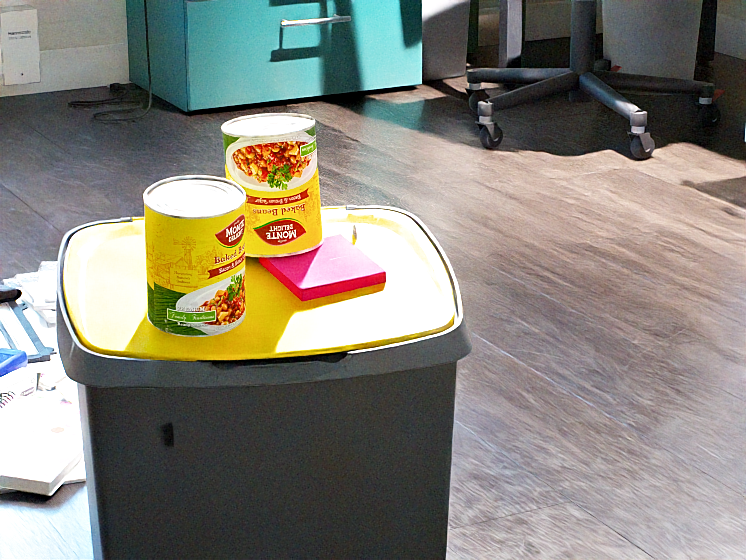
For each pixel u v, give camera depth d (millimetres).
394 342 1423
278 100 4265
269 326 1432
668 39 4258
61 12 4329
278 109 4181
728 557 2090
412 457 1462
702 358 2685
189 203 1396
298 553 1457
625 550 2108
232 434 1414
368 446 1444
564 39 4943
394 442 1451
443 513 1492
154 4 4212
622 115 3770
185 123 4056
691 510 2206
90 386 1404
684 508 2211
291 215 1505
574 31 3909
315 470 1437
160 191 1413
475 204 3447
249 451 1421
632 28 4261
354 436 1437
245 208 1506
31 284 2937
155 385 1384
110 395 1404
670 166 3703
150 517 1435
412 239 1573
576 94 3945
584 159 3756
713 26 4604
